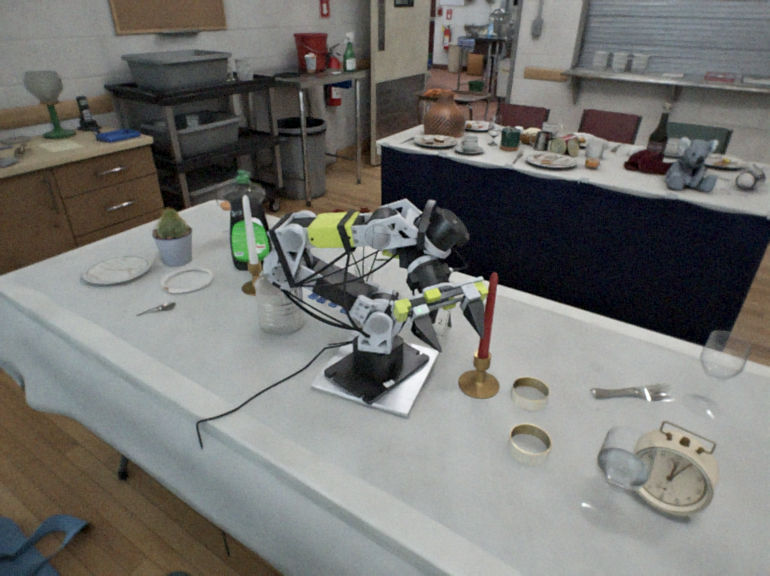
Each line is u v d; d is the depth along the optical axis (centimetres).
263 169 391.3
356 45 460.0
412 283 80.4
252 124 375.9
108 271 133.0
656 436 72.4
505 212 234.2
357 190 412.9
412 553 68.1
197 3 316.8
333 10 421.9
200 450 92.2
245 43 357.2
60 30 259.0
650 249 205.1
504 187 229.2
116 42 283.8
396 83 459.9
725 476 78.4
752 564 65.8
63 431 181.7
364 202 388.9
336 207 378.9
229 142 318.4
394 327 89.9
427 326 76.7
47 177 221.8
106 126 274.6
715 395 94.4
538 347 107.2
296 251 84.6
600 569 64.8
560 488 76.3
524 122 315.7
